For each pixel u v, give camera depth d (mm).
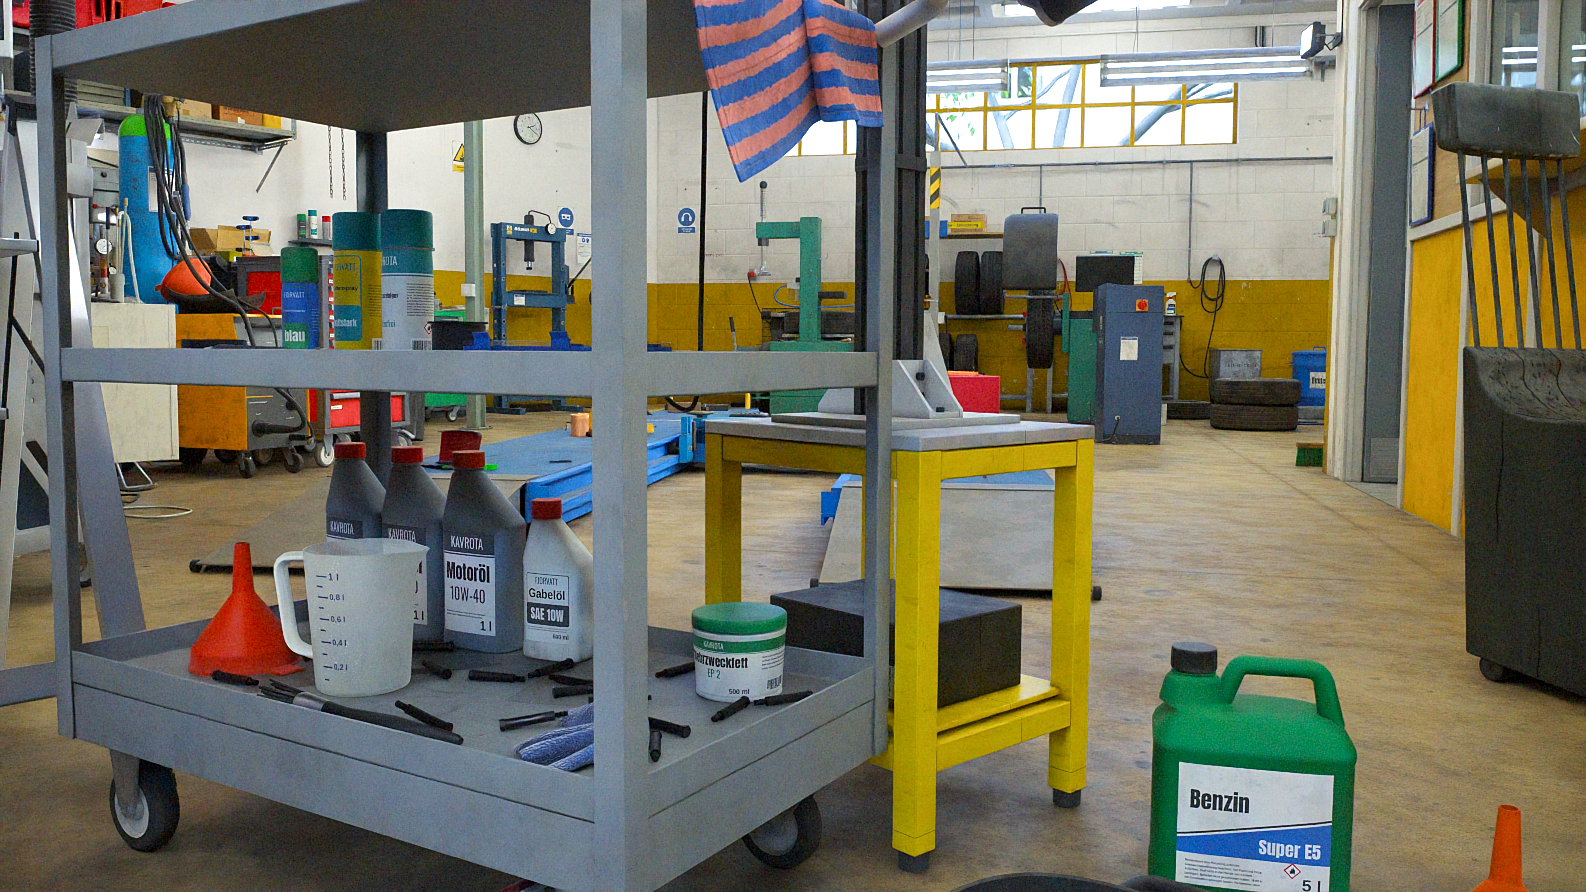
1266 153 10980
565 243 11414
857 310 1490
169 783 1338
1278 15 10882
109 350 1249
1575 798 1531
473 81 1334
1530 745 1739
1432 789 1563
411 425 6843
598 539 920
